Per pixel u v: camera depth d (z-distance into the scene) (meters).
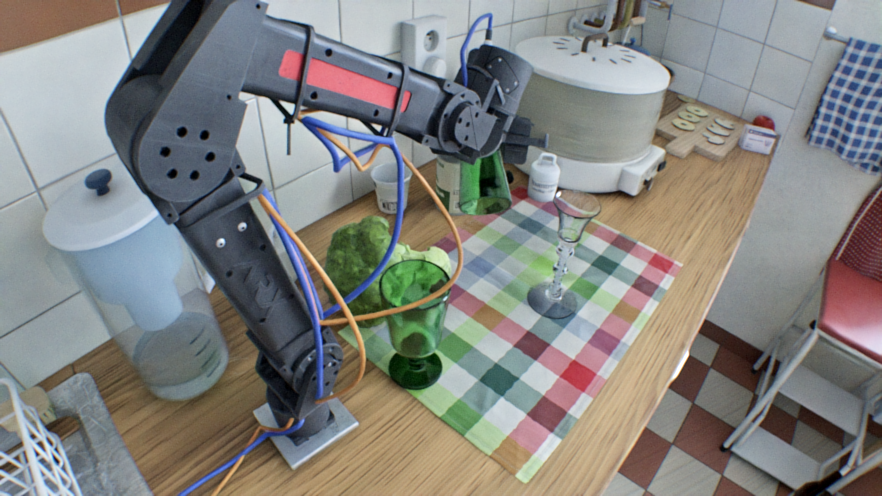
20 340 0.471
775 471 1.221
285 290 0.360
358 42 0.693
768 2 1.061
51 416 0.463
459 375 0.567
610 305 0.663
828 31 0.984
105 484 0.420
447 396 0.543
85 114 0.439
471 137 0.432
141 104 0.221
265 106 0.625
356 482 0.458
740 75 1.225
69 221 0.358
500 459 0.482
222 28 0.213
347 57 0.301
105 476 0.425
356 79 0.317
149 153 0.215
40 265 0.462
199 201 0.269
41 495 0.297
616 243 0.775
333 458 0.477
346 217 0.810
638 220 0.832
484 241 0.769
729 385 1.551
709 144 1.067
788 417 1.424
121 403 0.503
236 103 0.241
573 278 0.706
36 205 0.433
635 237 0.792
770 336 1.528
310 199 0.772
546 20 1.063
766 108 1.212
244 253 0.313
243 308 0.336
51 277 0.479
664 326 0.634
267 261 0.332
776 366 1.543
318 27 0.627
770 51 1.125
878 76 0.892
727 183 0.958
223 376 0.549
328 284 0.312
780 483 1.233
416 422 0.517
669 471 1.306
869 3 0.897
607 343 0.609
